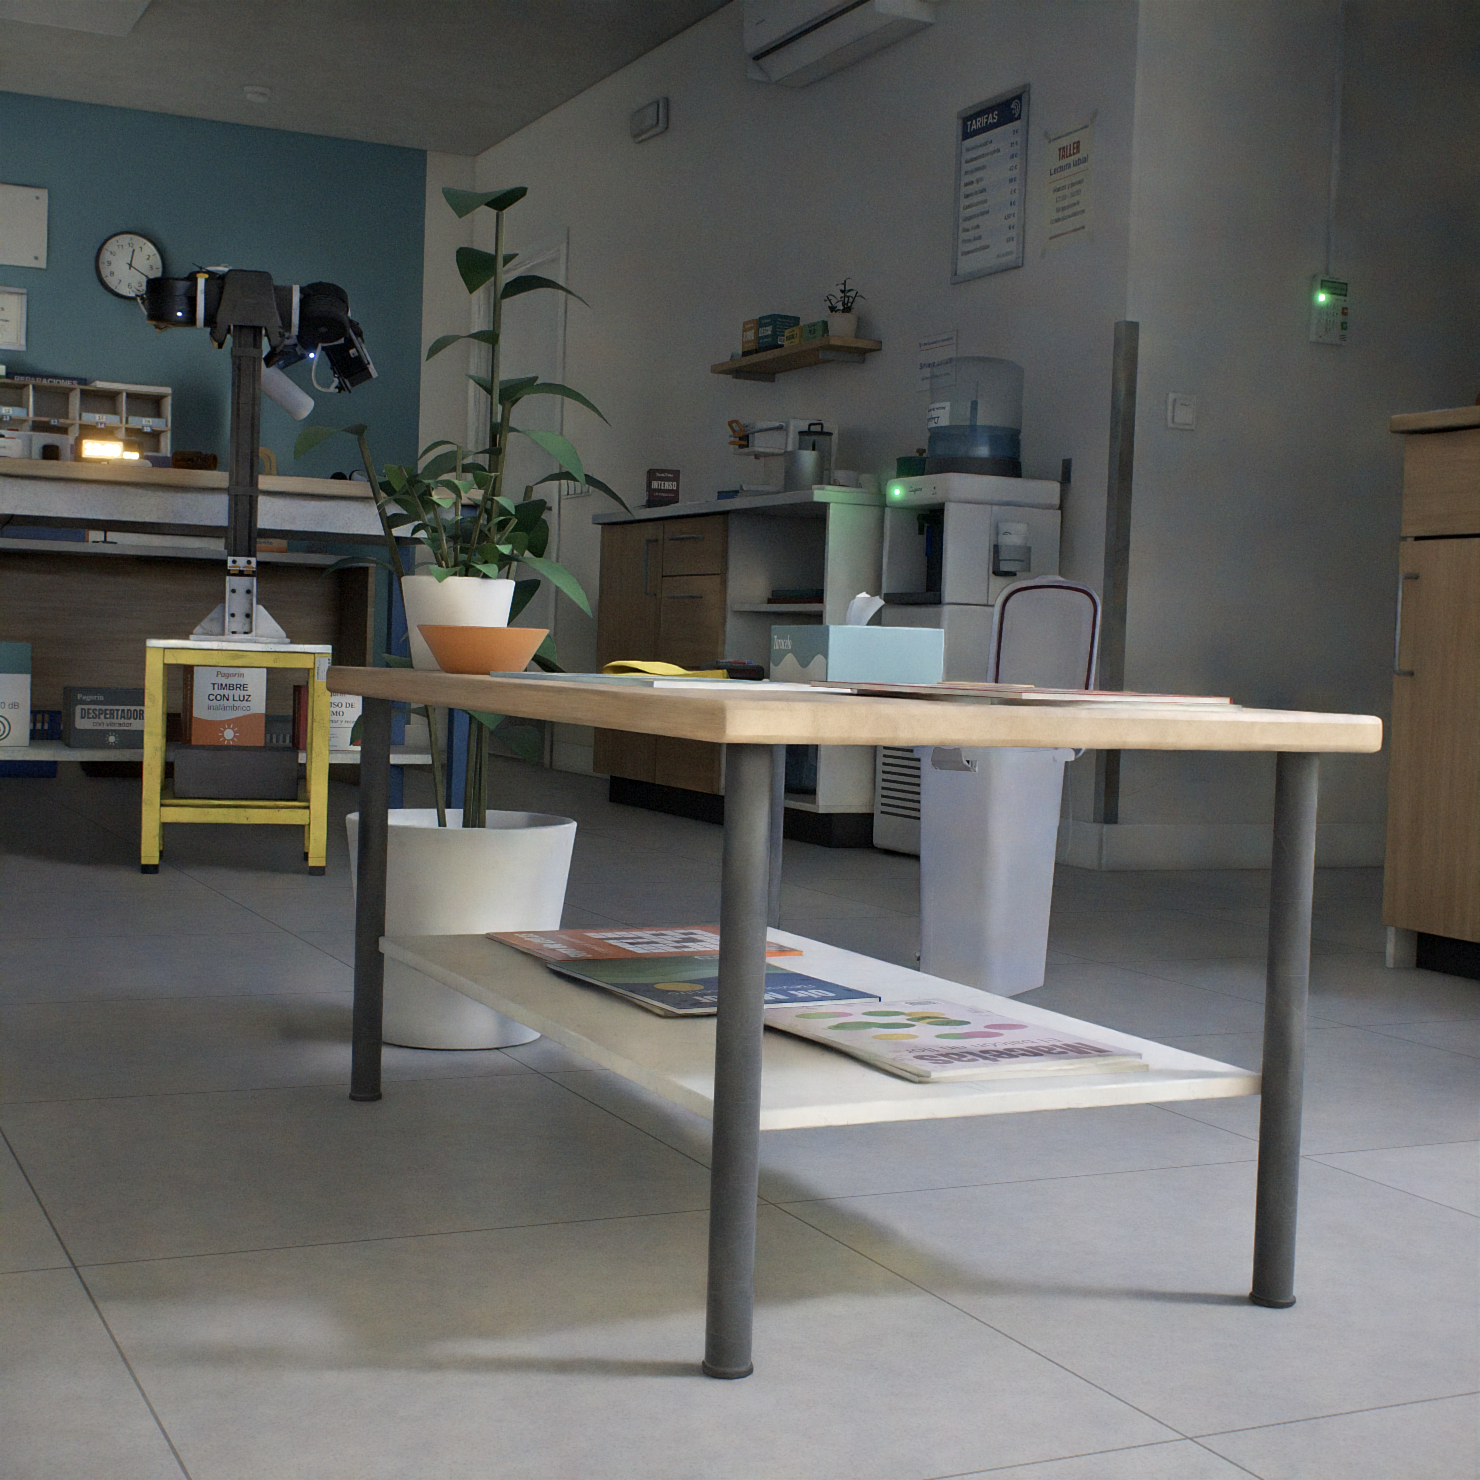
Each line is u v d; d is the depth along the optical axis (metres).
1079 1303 1.636
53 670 6.815
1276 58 5.148
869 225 6.124
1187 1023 2.936
